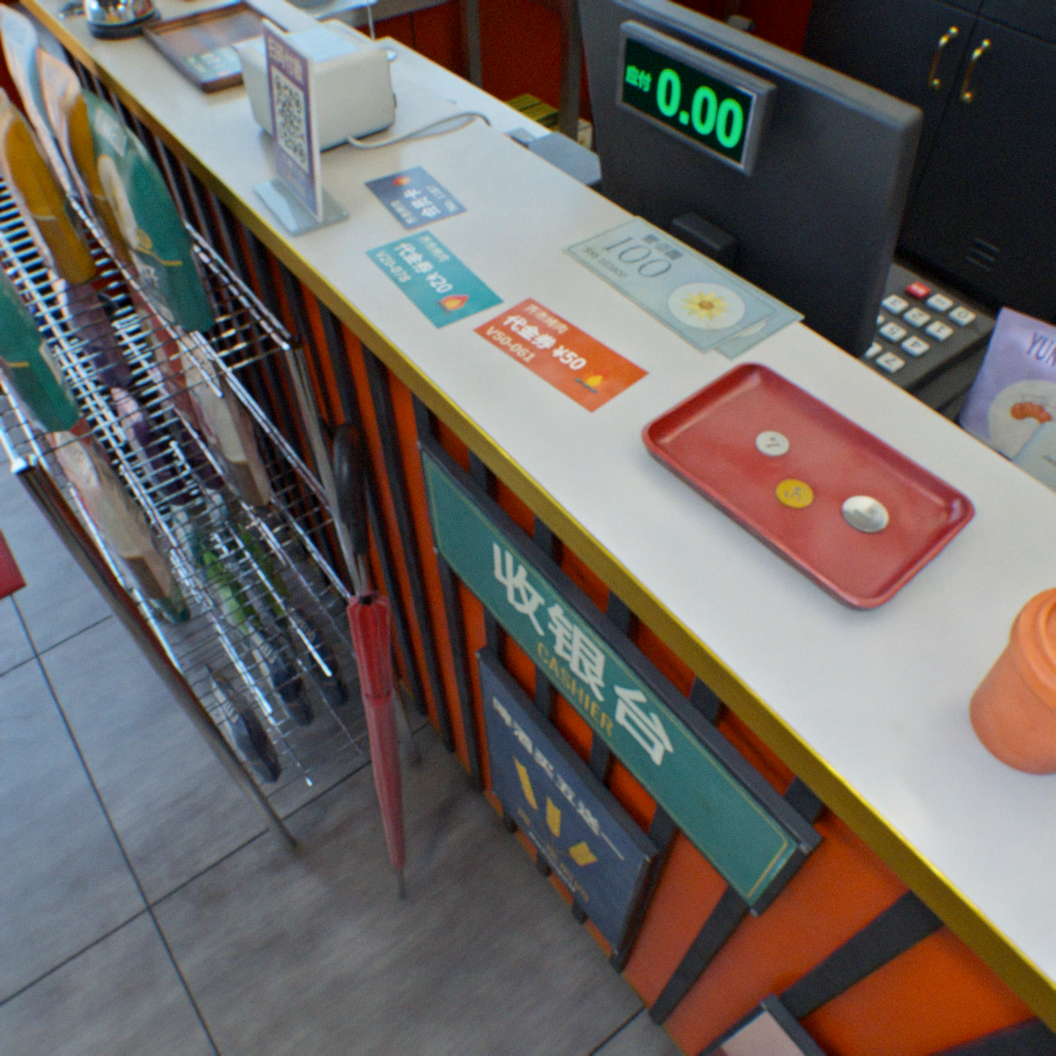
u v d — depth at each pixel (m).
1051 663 0.329
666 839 0.731
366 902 1.361
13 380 0.695
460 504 0.704
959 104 2.066
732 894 0.667
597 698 0.663
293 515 1.553
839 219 0.613
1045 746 0.354
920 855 0.356
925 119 2.158
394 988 1.279
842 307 0.672
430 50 2.329
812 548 0.456
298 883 1.380
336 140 0.739
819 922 0.589
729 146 0.601
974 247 2.224
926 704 0.400
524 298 0.605
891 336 0.814
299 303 0.862
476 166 0.726
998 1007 0.453
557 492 0.487
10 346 0.660
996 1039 0.449
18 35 0.871
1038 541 0.462
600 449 0.509
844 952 0.552
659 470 0.498
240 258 0.975
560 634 0.661
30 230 0.862
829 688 0.406
